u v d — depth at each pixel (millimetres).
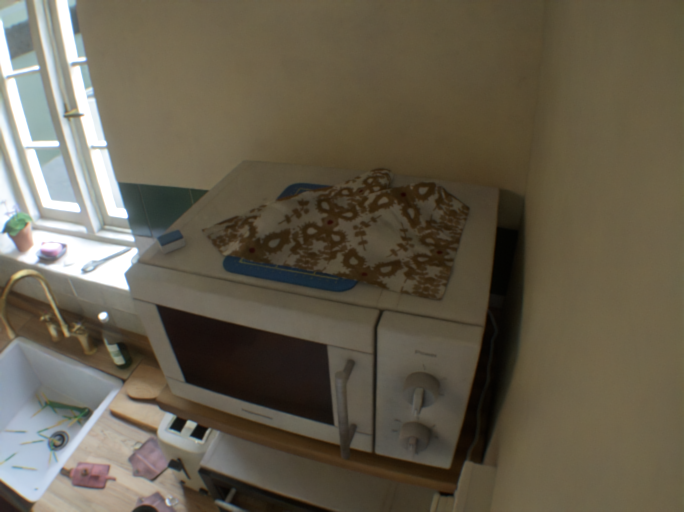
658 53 136
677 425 96
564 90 380
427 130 748
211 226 673
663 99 134
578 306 248
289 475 804
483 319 493
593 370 192
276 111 817
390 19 658
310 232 622
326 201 642
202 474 815
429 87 704
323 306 527
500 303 897
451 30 638
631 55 172
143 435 1170
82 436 1168
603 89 229
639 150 162
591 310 216
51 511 956
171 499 1016
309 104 789
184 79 834
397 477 641
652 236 141
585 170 272
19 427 1436
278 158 874
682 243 114
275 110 816
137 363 1388
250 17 723
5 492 1461
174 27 774
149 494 1024
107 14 793
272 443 697
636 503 106
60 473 1053
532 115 671
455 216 651
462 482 448
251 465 823
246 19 727
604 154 223
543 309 379
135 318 1368
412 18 646
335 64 731
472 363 481
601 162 229
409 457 565
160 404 758
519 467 324
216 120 867
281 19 711
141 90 879
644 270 146
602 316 194
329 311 520
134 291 611
